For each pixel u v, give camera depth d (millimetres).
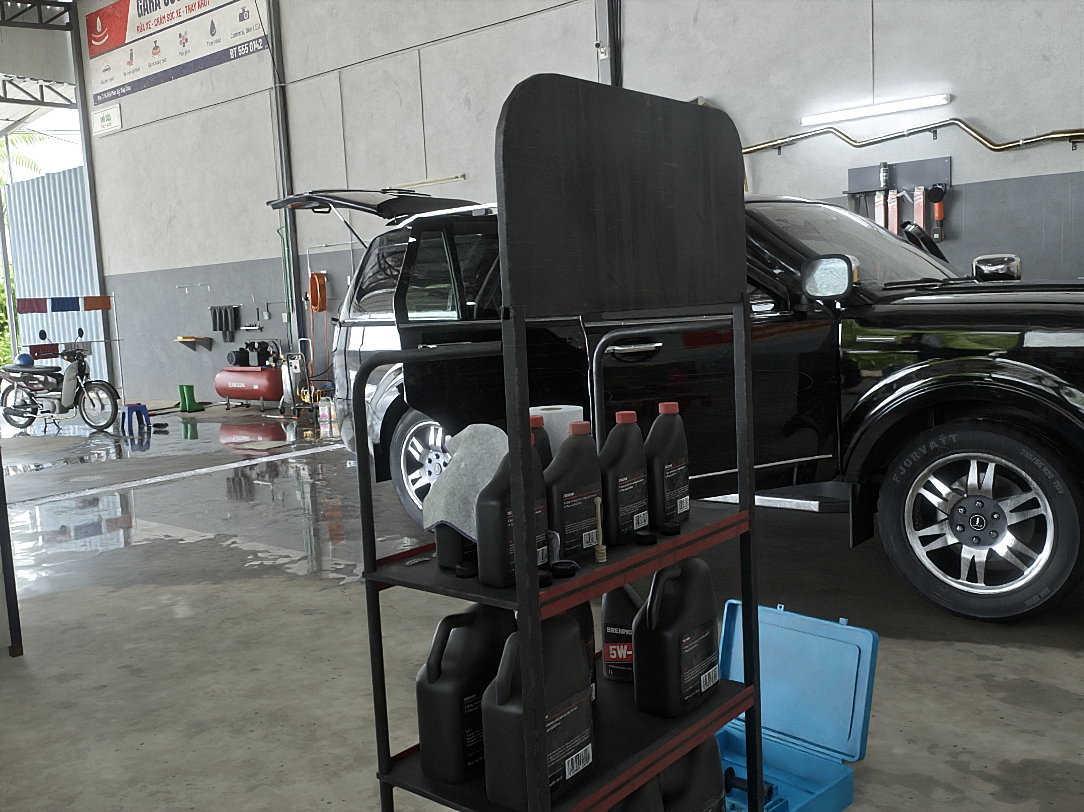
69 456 9785
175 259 15057
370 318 5890
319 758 2942
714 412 3834
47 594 4864
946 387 3737
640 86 9553
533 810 1516
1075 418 3482
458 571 1642
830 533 5272
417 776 1730
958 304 3826
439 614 4241
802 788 2594
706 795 1998
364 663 3705
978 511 3772
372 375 5852
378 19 11705
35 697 3534
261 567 5169
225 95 13779
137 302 15903
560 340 4603
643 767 1723
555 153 1494
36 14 15856
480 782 1697
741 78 8883
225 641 4033
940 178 7891
